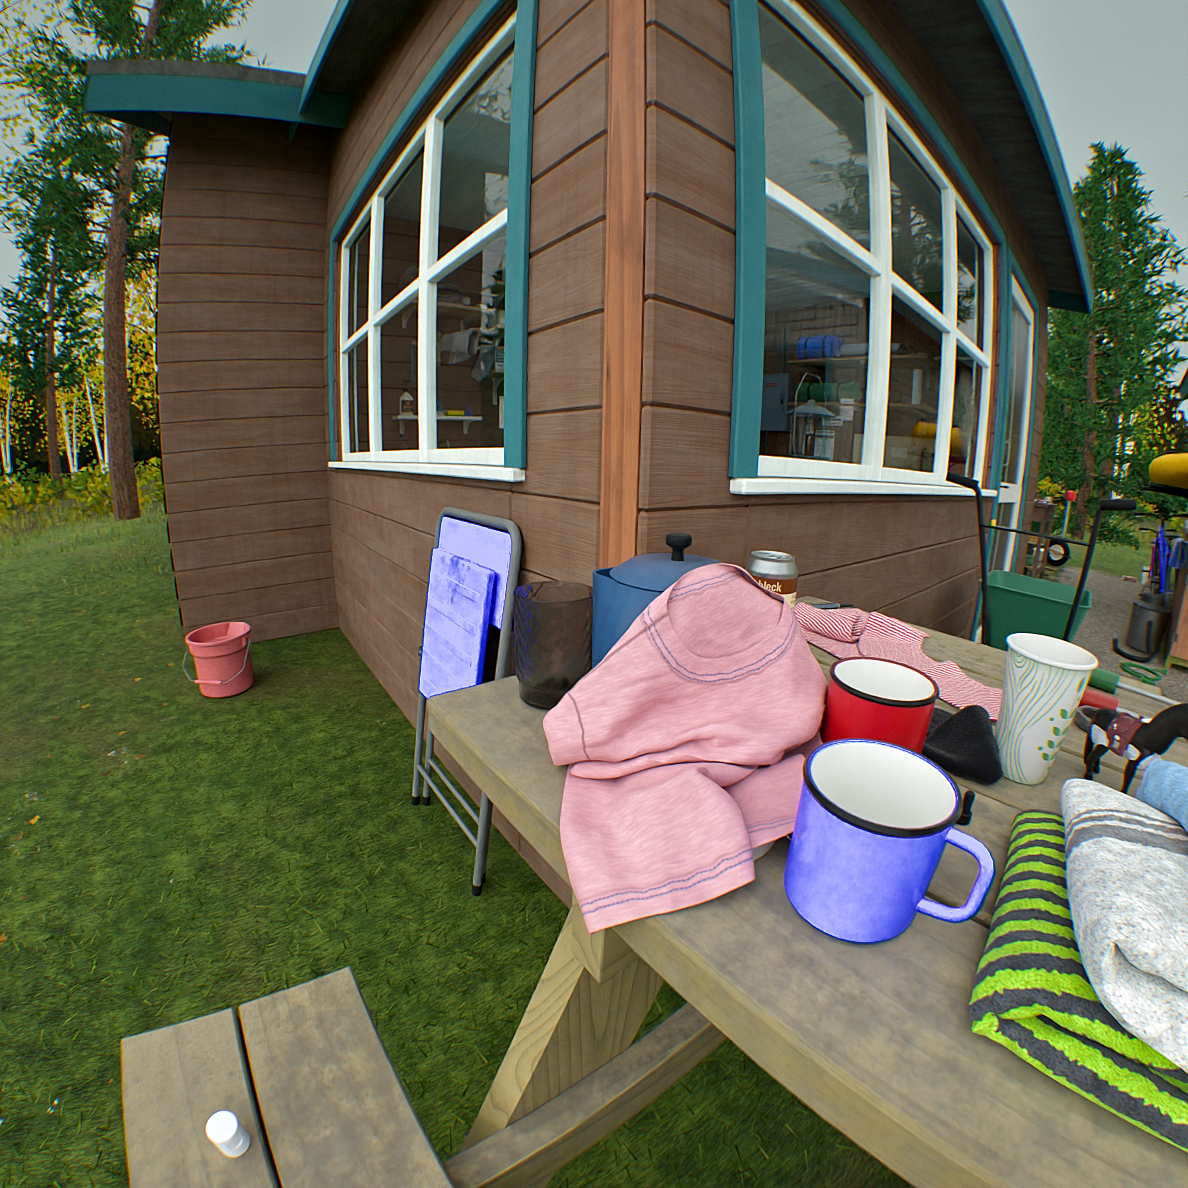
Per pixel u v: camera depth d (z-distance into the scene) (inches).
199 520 94.72
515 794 15.00
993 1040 6.54
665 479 30.68
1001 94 45.22
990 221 62.02
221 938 37.35
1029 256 85.53
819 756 11.17
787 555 25.22
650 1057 18.57
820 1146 23.81
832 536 44.80
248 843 49.59
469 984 37.04
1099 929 5.72
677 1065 19.45
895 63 38.90
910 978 8.39
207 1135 11.84
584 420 33.46
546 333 35.42
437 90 46.01
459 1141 24.96
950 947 8.91
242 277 87.73
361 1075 15.70
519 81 32.25
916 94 42.62
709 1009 9.27
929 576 65.48
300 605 111.95
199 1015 29.82
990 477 79.50
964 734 15.66
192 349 85.81
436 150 51.09
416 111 49.72
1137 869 6.62
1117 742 12.65
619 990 17.31
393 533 71.16
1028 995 6.26
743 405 32.63
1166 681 87.95
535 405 37.83
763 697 15.48
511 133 34.16
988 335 73.52
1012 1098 5.51
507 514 43.51
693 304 28.99
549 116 31.13
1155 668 95.77
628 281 28.18
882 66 36.30
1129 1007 4.83
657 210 25.86
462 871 49.48
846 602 49.49
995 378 75.28
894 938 9.41
